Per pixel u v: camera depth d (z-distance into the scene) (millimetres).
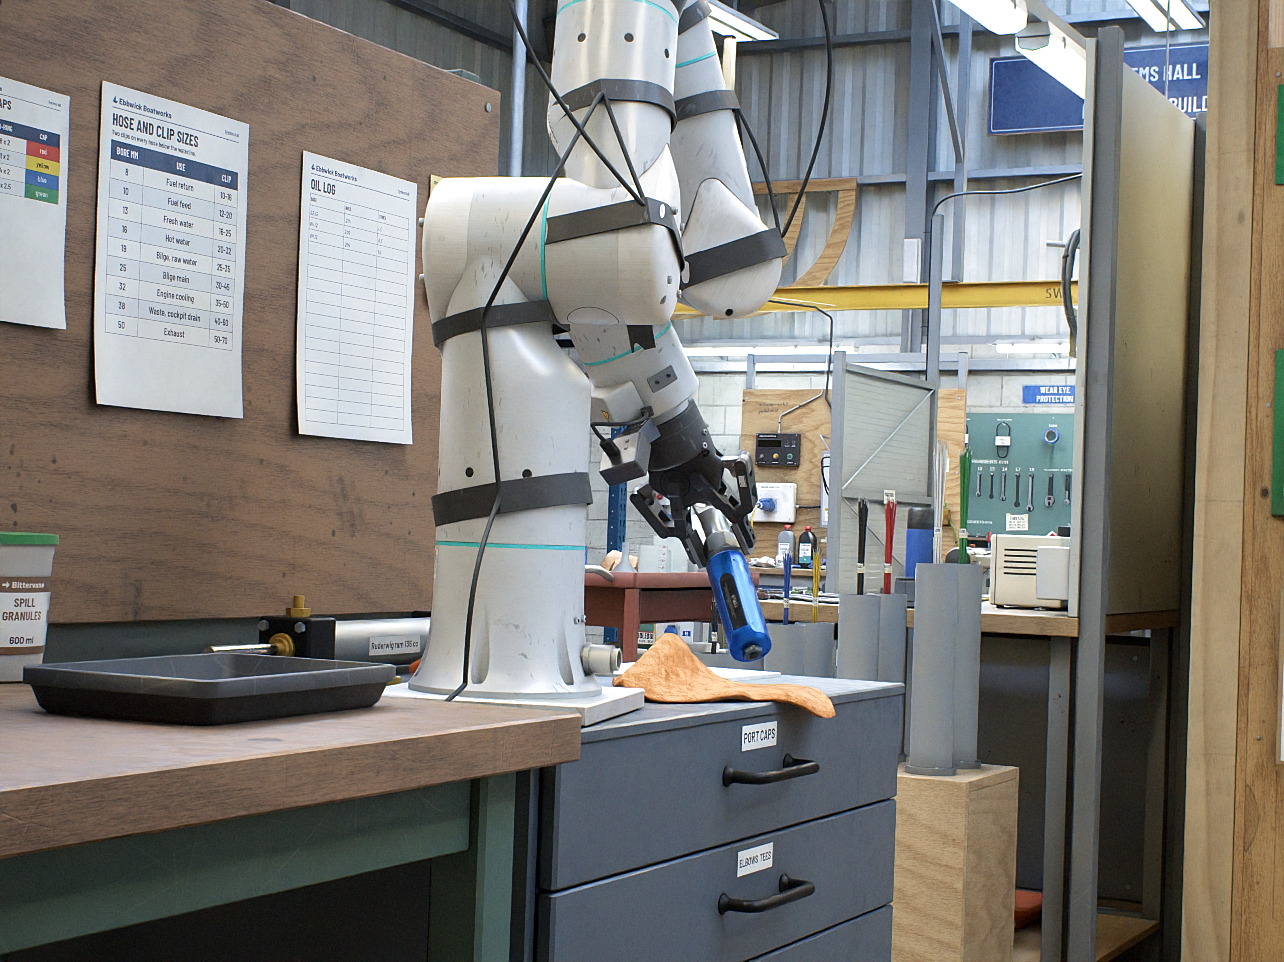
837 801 2016
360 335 2225
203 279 1993
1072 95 13827
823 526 11132
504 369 1626
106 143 1872
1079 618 3773
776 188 14813
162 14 1939
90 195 1859
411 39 14323
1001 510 13924
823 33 14920
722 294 1888
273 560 2106
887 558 3795
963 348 14113
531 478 1626
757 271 1892
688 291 1887
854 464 7930
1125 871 4686
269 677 1326
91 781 1030
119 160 1888
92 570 1872
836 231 14590
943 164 14436
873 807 2102
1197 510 3730
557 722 1442
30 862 1056
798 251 14924
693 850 1734
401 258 2290
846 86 14796
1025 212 14150
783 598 4099
